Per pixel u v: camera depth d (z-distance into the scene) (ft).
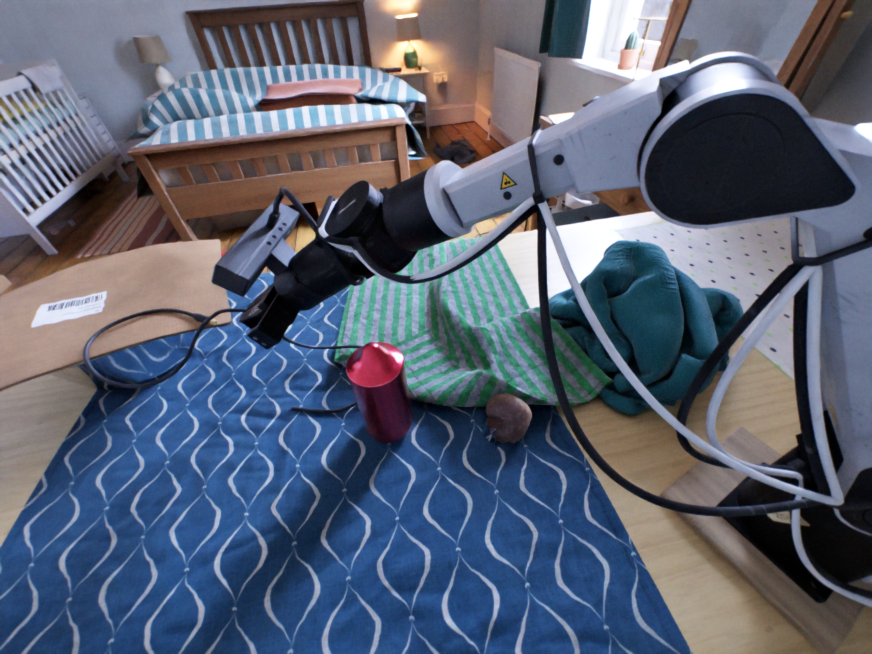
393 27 11.123
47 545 1.231
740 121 0.492
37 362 1.355
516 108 9.455
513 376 1.638
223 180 6.833
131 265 1.835
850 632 0.982
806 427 0.738
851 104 3.360
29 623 1.078
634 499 1.253
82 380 1.525
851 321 0.646
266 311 1.197
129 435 1.527
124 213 9.037
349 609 1.066
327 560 1.160
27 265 7.467
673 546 1.146
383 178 7.394
